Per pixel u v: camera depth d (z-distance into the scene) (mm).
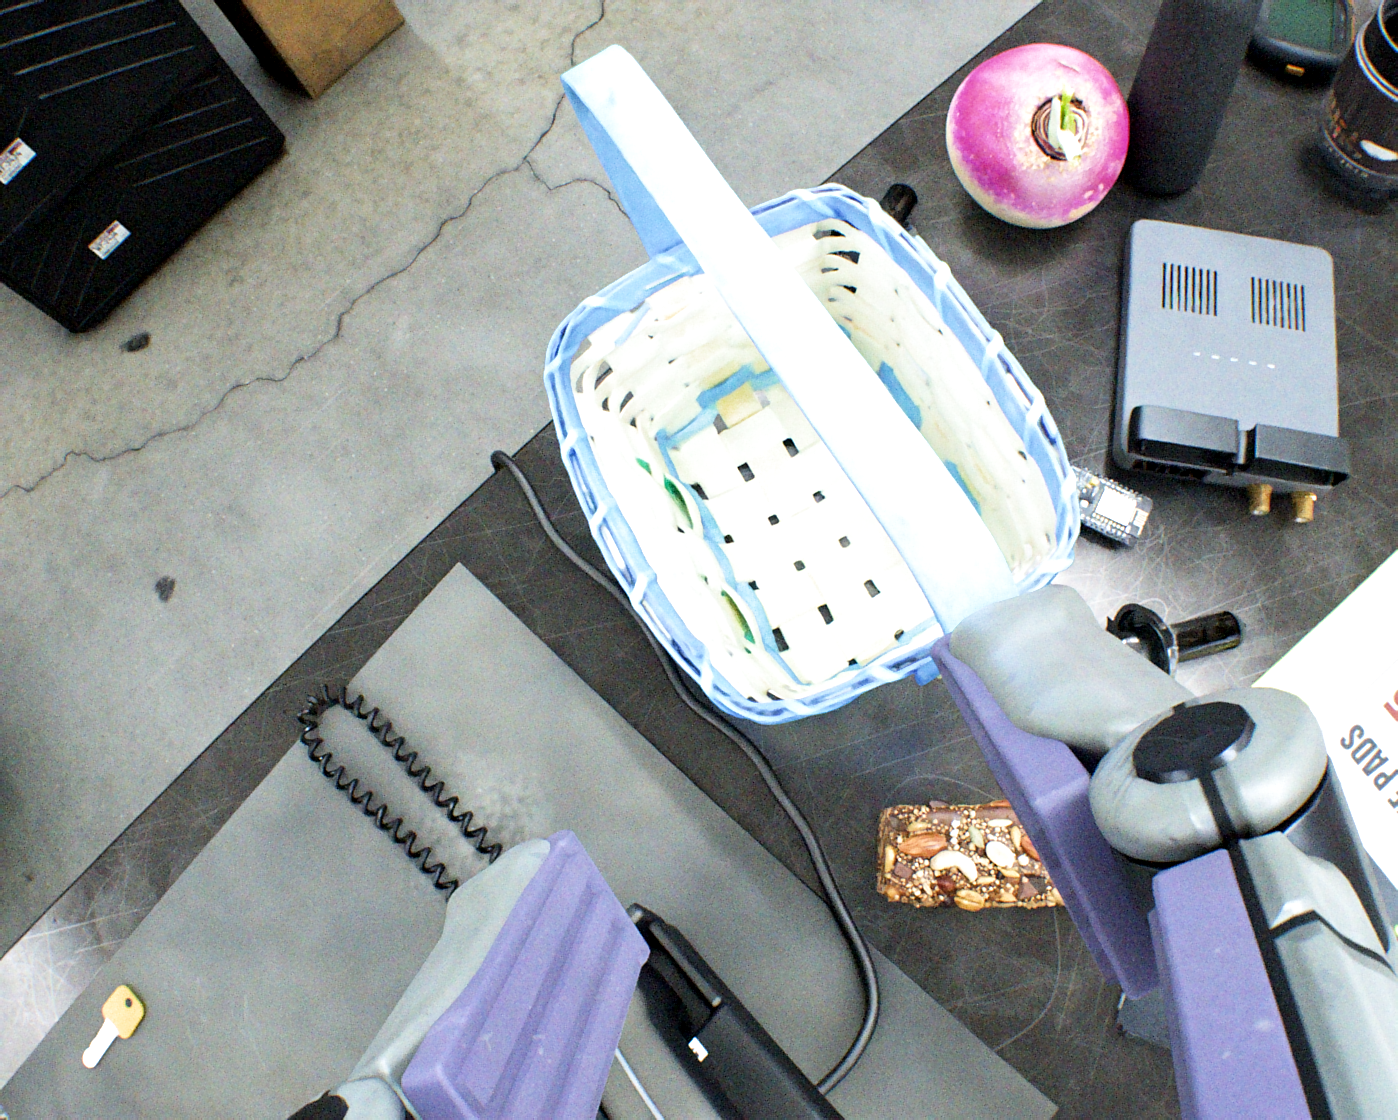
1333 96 431
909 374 414
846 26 1778
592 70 264
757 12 1825
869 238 374
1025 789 53
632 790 435
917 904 403
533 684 457
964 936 395
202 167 1807
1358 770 378
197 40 1558
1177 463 412
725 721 435
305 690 481
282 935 443
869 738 427
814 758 428
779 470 465
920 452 216
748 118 1749
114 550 1731
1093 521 426
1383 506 412
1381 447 419
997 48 520
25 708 1672
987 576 210
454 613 475
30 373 1910
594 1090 71
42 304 1748
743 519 459
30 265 1674
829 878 405
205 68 1655
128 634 1673
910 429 218
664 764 436
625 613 463
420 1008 66
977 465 396
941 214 494
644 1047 324
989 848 384
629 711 449
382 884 442
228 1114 422
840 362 227
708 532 447
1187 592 419
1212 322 427
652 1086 311
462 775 451
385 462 1672
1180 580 421
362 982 431
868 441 219
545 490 488
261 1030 432
